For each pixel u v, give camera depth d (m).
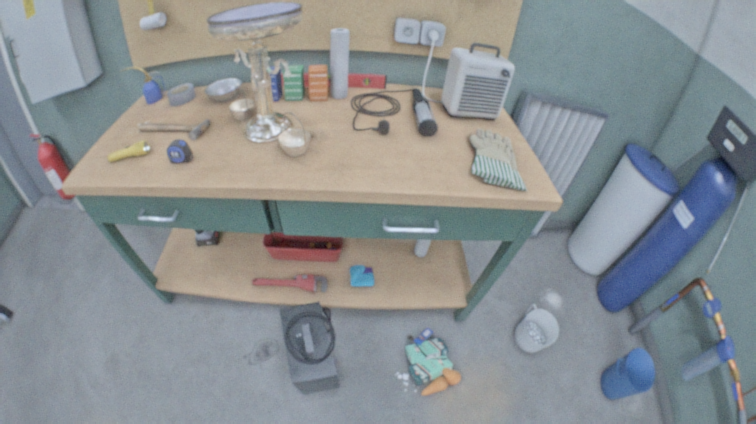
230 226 0.822
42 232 1.460
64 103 1.012
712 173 0.691
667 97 1.017
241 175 0.711
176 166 0.725
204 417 0.965
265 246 1.261
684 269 1.015
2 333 0.826
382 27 0.944
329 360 0.957
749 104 0.503
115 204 0.744
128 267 1.415
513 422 1.027
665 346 1.043
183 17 0.840
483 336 1.332
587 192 1.588
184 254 1.322
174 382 1.044
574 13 0.835
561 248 1.734
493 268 1.026
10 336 0.848
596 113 1.090
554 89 1.111
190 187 0.677
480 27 0.923
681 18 0.669
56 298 1.156
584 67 1.007
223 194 0.697
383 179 0.729
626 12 0.763
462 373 1.204
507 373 1.196
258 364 1.177
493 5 0.852
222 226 0.822
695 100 0.881
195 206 0.757
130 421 0.852
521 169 0.807
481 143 0.819
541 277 1.576
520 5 0.836
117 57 0.918
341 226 0.822
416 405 1.102
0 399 0.529
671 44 0.793
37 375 0.790
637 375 0.997
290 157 0.768
